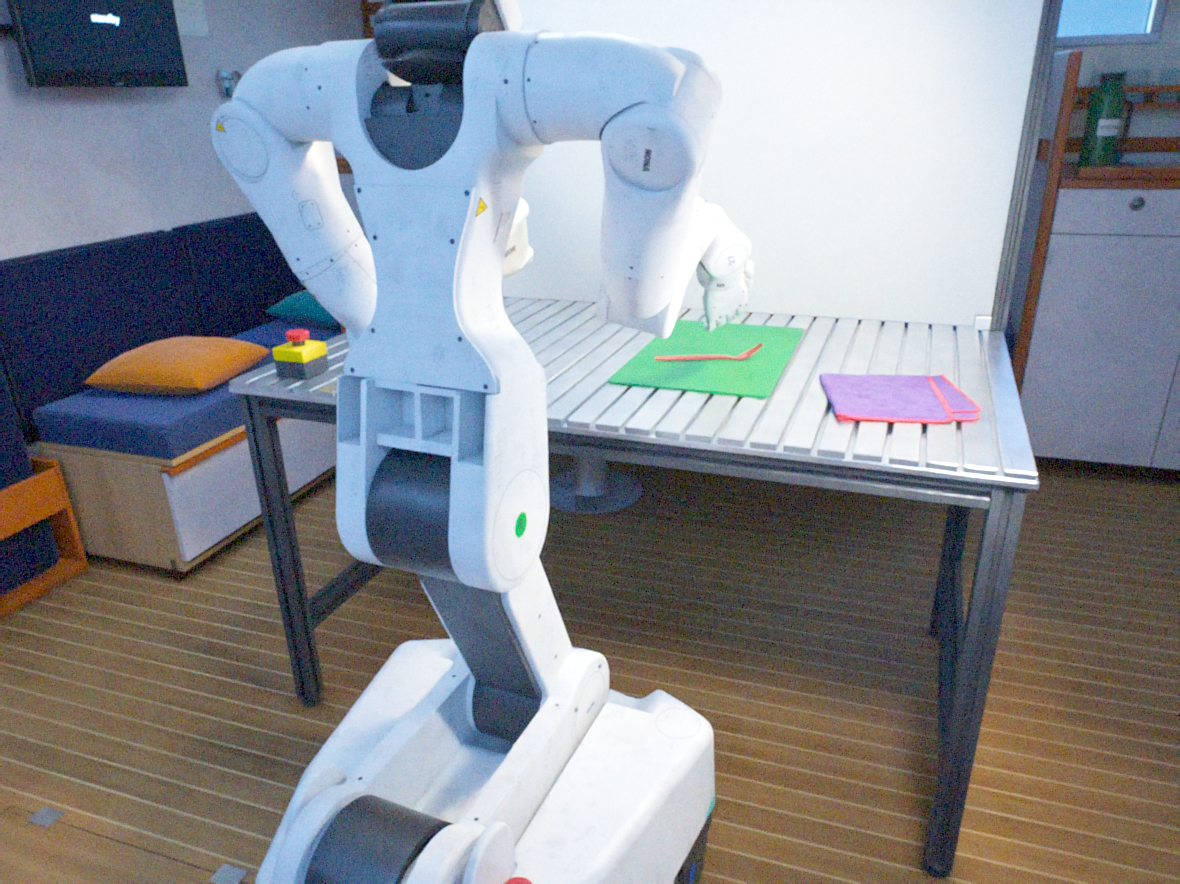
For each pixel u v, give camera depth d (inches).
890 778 63.67
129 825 61.26
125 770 66.35
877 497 107.39
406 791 44.01
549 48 29.92
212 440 91.21
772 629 81.63
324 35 137.97
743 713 70.71
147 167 108.38
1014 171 65.03
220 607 87.54
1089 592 86.24
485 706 47.96
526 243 50.72
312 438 108.85
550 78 29.81
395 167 33.12
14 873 57.65
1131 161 118.03
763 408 53.98
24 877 57.33
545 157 78.05
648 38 70.98
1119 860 56.48
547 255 81.62
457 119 31.89
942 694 59.15
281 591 68.40
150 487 88.45
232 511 96.47
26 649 81.54
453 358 34.20
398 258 34.09
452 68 31.99
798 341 66.75
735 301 56.85
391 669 53.20
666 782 44.15
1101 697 71.48
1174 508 102.70
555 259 81.47
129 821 61.60
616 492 109.42
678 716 48.55
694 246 46.08
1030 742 66.80
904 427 49.73
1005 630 80.58
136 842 59.83
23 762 67.43
